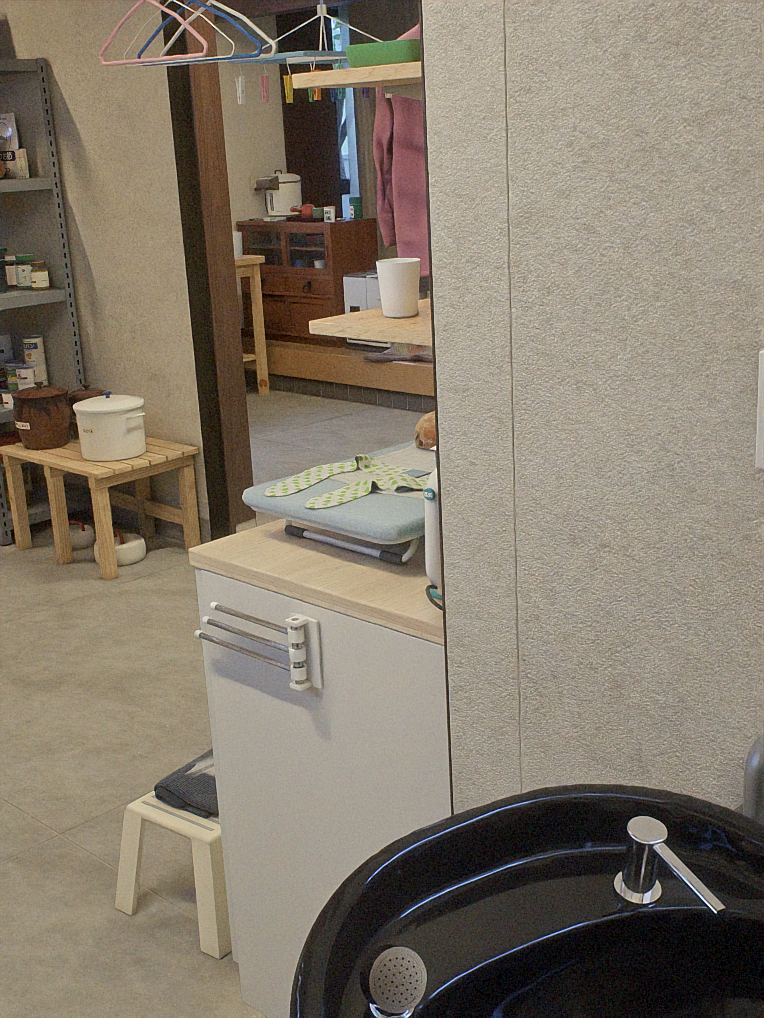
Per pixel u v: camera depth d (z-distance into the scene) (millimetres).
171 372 4717
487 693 1639
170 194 4467
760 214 1223
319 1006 922
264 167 7971
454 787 1728
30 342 5171
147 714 3459
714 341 1289
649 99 1276
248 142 7851
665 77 1258
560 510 1482
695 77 1236
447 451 1586
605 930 1061
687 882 1011
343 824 1959
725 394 1295
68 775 3149
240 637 2031
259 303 7451
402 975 938
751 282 1246
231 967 2390
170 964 2409
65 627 4116
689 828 1124
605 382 1394
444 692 1727
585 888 1088
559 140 1361
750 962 1077
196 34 2512
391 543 1872
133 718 3440
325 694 1912
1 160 5001
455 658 1665
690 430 1334
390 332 1648
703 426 1322
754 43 1187
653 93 1271
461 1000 1000
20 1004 2322
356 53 1627
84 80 4657
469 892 1078
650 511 1394
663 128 1273
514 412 1495
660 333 1331
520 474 1511
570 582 1498
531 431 1484
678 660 1416
